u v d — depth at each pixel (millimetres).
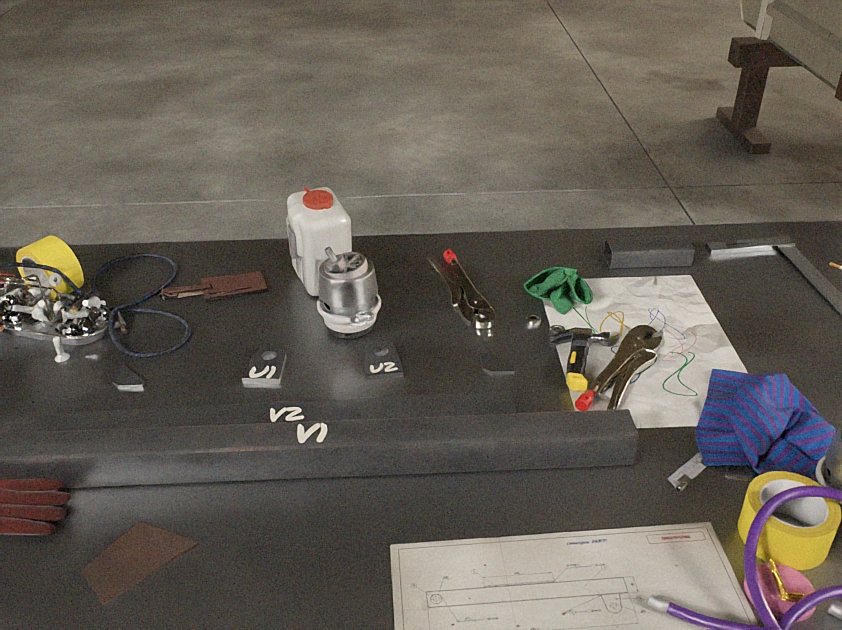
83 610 980
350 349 1400
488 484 1139
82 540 1067
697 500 1110
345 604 982
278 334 1438
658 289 1541
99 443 1130
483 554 1040
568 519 1086
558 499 1115
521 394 1297
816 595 950
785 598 965
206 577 1017
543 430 1140
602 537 1060
